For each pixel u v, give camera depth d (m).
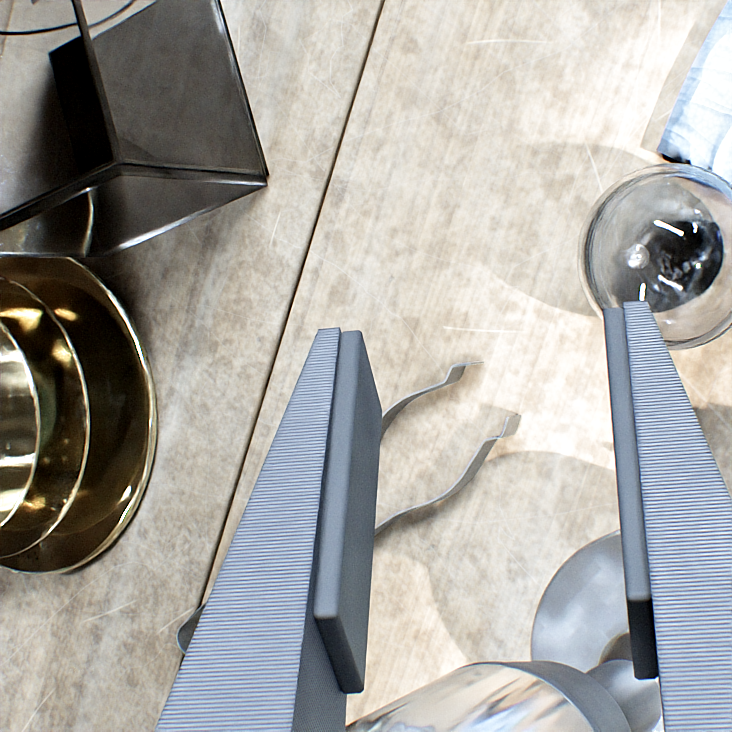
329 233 0.480
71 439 0.503
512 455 0.449
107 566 0.531
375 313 0.472
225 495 0.504
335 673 0.123
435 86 0.459
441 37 0.458
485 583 0.454
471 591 0.457
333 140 0.479
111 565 0.530
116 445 0.519
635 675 0.121
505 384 0.449
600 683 0.341
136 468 0.516
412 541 0.467
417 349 0.465
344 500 0.125
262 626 0.115
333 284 0.480
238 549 0.121
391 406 0.458
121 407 0.518
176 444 0.514
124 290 0.524
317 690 0.117
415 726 0.265
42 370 0.509
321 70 0.480
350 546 0.125
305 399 0.133
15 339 0.496
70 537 0.531
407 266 0.466
